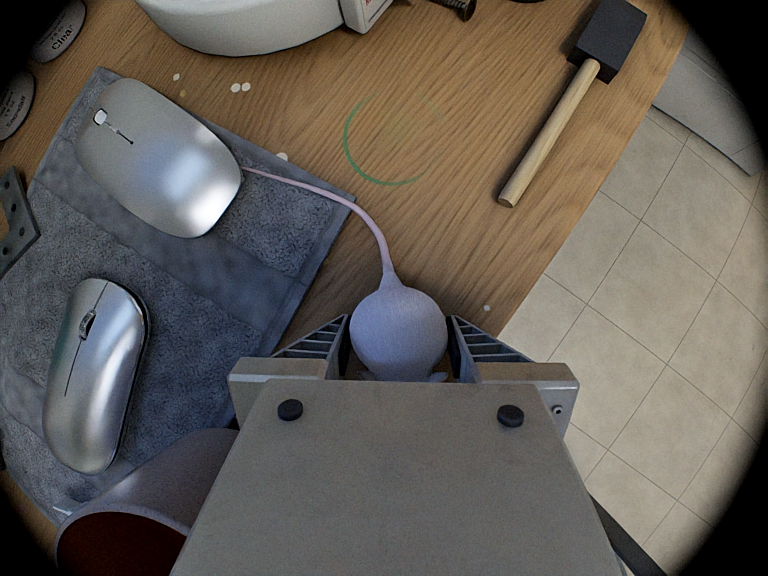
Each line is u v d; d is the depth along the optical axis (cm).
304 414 8.5
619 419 98.6
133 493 10.7
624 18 16.1
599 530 5.6
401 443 7.7
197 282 18.6
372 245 18.2
